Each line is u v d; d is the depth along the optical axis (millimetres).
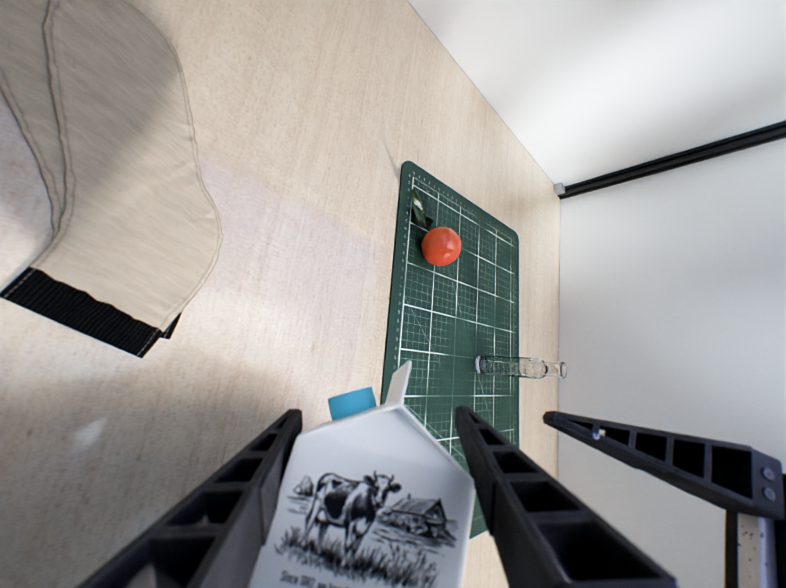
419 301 406
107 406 203
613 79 518
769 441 464
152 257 223
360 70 381
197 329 240
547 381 638
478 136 553
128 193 218
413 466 109
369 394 137
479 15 460
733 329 522
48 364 188
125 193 217
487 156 567
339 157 346
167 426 222
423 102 457
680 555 489
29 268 185
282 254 291
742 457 141
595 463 590
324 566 98
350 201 350
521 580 75
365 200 365
